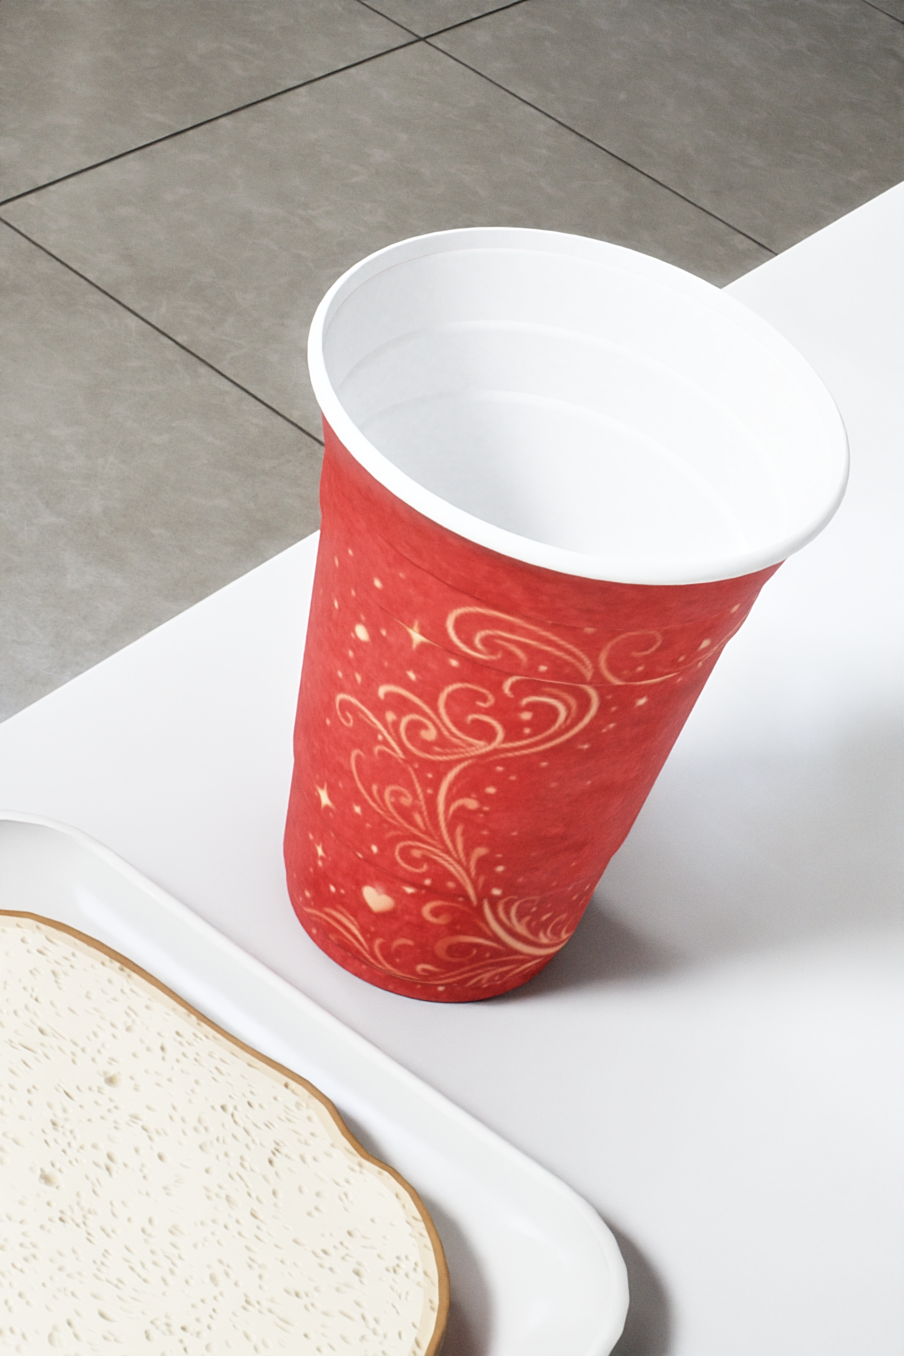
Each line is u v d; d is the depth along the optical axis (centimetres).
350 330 36.0
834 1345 36.7
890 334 61.1
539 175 237.3
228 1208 33.2
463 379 38.8
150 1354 30.9
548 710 34.8
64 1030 34.7
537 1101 38.6
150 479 182.8
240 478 186.5
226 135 224.4
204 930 37.3
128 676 43.0
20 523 173.9
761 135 258.8
